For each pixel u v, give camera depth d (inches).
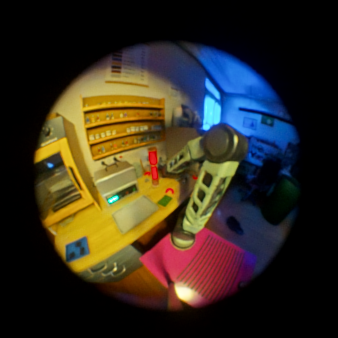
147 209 20.81
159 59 19.66
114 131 23.62
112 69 13.20
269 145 58.49
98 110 18.17
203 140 9.42
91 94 14.12
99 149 22.40
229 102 74.49
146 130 31.09
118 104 19.82
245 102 60.99
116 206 21.08
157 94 29.39
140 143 32.72
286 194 26.65
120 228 15.72
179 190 27.17
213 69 34.03
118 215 18.60
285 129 39.05
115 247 12.08
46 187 11.82
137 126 30.41
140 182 30.85
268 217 38.45
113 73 14.34
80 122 15.94
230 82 44.52
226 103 77.74
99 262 9.95
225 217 50.79
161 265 15.62
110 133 23.25
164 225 49.36
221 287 8.81
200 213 11.45
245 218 46.74
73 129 13.61
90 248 10.39
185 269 14.51
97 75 11.65
